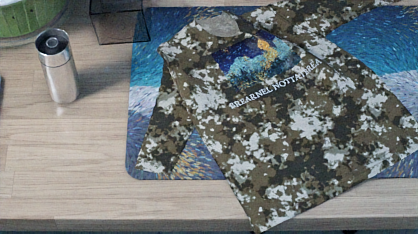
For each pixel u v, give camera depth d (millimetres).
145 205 1363
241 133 1409
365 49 1478
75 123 1434
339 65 1461
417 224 1360
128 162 1394
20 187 1384
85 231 1454
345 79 1440
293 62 1461
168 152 1397
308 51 1476
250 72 1461
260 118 1420
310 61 1443
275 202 1355
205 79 1456
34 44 1509
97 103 1450
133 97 1449
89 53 1496
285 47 1454
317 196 1357
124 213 1358
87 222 1364
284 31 1497
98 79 1472
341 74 1443
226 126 1415
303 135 1403
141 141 1411
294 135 1404
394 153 1383
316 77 1445
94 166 1397
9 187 1384
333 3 1521
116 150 1409
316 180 1367
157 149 1400
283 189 1364
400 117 1413
